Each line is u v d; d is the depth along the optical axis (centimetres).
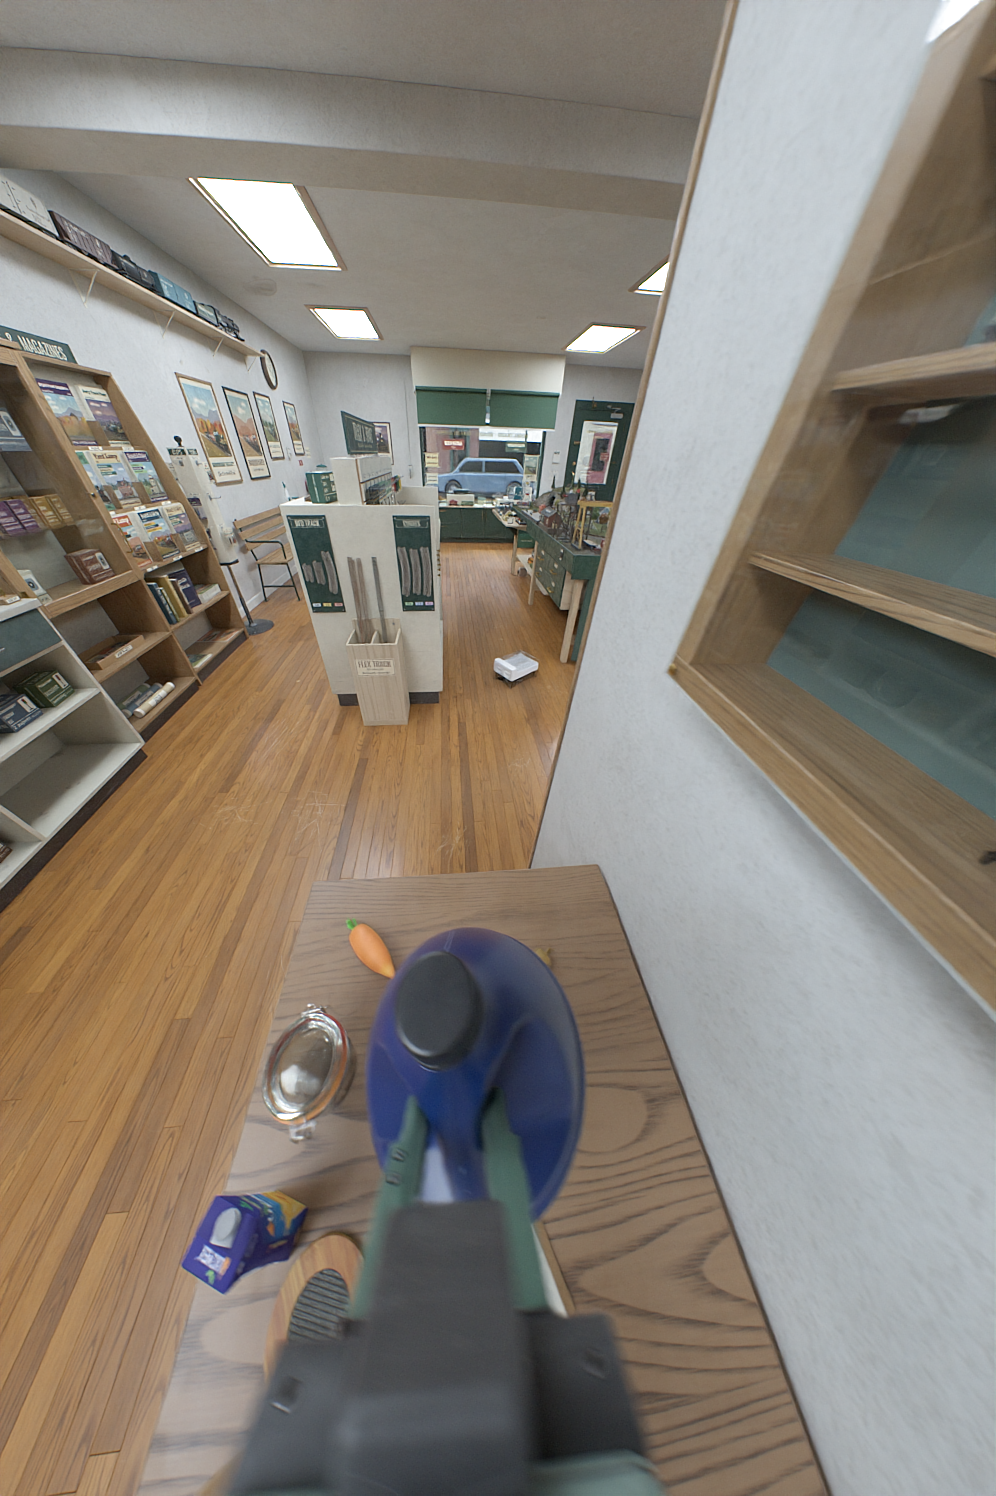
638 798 55.3
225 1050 100.2
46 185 179.5
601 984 52.3
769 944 32.1
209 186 193.6
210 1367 29.0
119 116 135.6
